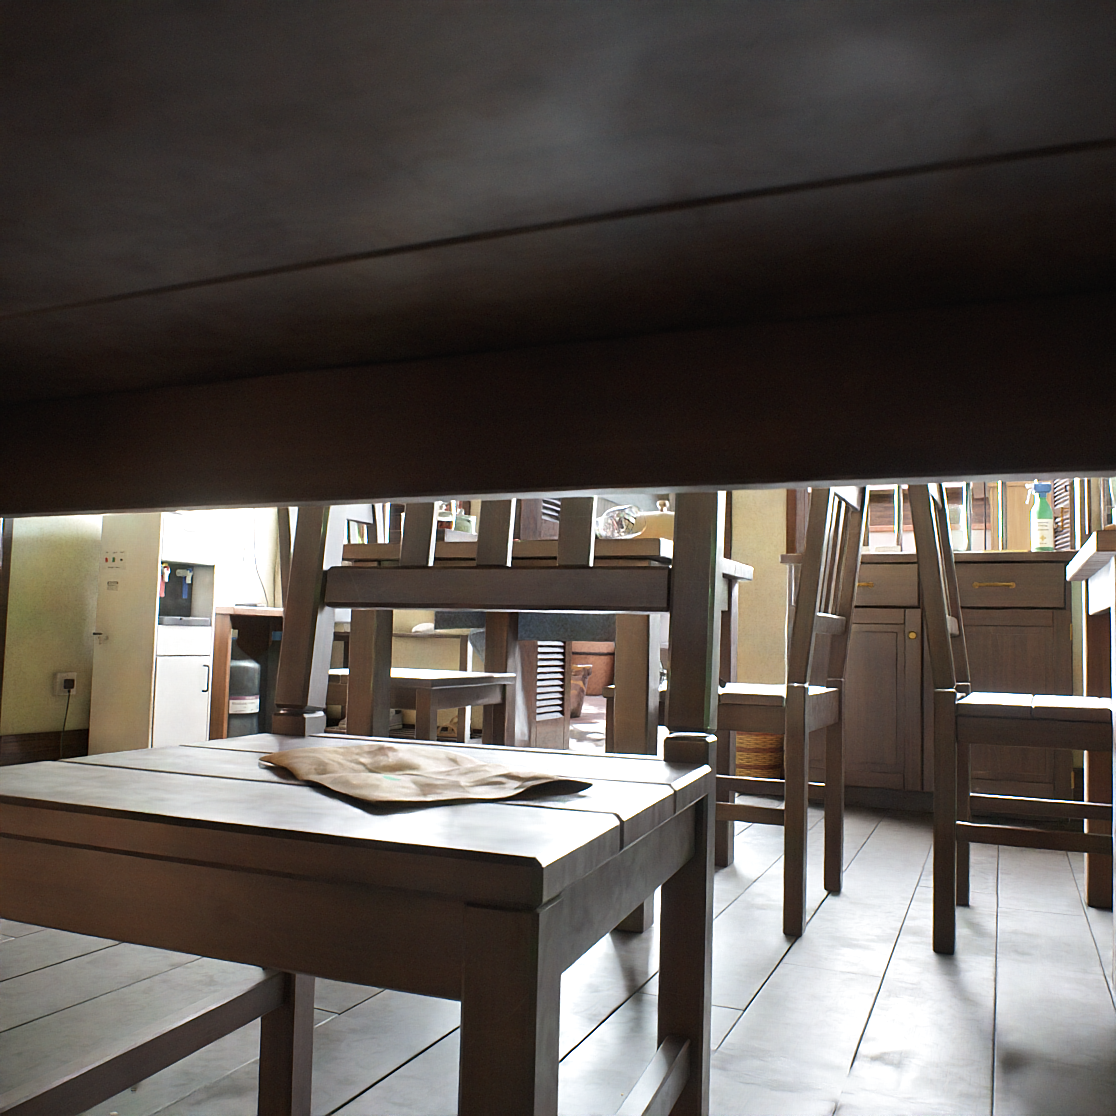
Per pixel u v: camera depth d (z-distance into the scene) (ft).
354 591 3.109
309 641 3.098
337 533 3.230
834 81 0.896
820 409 1.533
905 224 1.201
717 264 1.351
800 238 1.254
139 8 0.809
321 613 3.142
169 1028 2.524
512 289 1.471
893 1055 4.279
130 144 1.045
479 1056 1.470
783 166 1.064
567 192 1.143
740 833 9.311
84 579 12.639
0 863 1.858
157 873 1.730
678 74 0.894
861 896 7.052
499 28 0.831
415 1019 4.578
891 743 10.770
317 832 1.583
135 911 1.740
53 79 0.918
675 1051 2.476
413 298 1.521
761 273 1.379
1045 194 1.105
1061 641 10.167
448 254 1.340
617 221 1.220
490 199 1.166
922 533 5.993
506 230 1.269
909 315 1.490
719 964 5.489
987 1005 4.898
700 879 2.595
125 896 1.750
